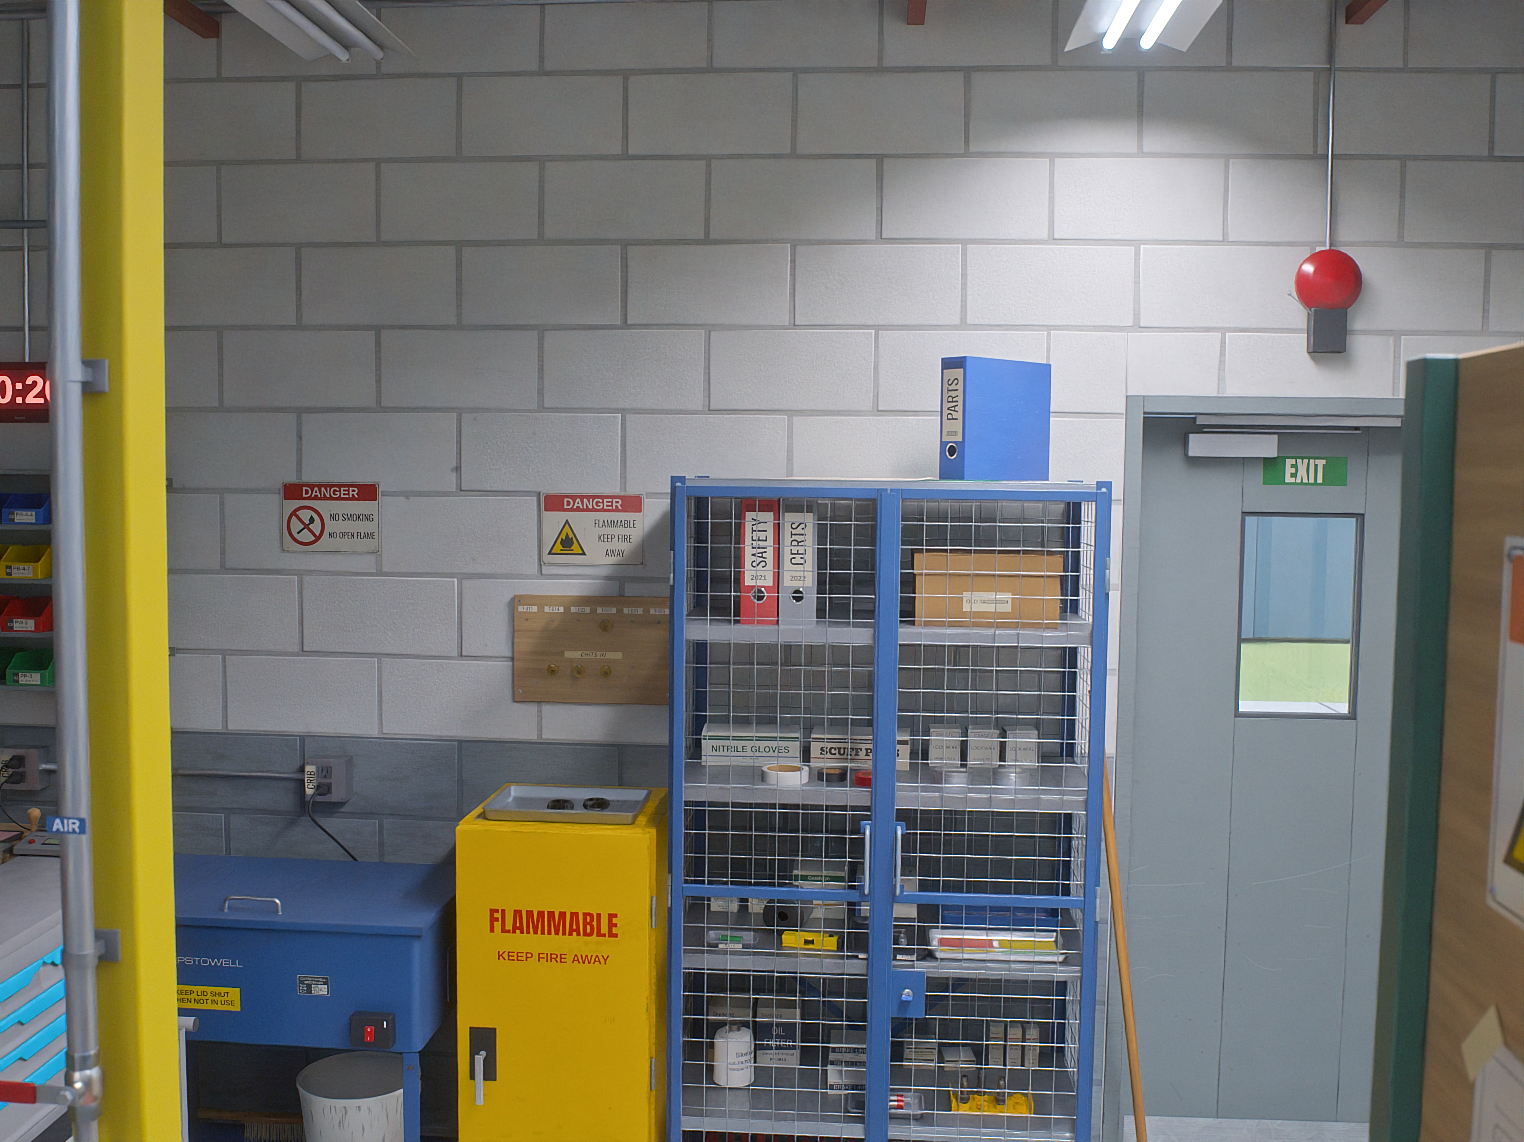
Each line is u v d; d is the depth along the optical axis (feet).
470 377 11.439
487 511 11.503
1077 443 11.097
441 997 10.563
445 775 11.675
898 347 11.157
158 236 3.535
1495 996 2.238
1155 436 11.413
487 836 10.130
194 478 11.677
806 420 11.252
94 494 3.424
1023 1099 10.436
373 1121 10.457
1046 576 9.945
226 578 11.711
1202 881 11.618
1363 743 11.442
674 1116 10.091
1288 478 11.349
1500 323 10.780
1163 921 11.665
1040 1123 10.097
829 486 9.786
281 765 11.783
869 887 9.872
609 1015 10.147
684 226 11.227
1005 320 11.078
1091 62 10.895
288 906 10.359
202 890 10.710
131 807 3.471
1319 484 11.333
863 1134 10.070
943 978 11.460
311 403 11.556
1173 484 11.427
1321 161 10.805
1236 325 10.940
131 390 3.422
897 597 9.722
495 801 10.593
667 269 11.256
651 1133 10.297
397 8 11.287
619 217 11.262
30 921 7.903
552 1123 10.236
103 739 3.464
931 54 10.987
